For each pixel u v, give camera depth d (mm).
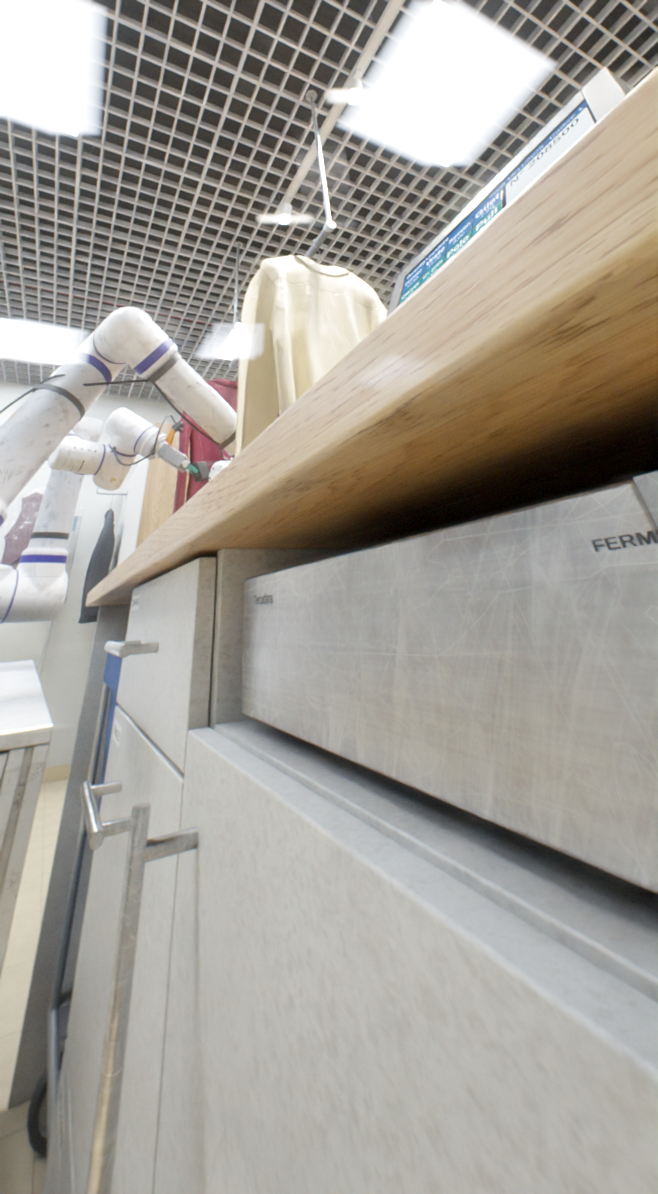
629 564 119
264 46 2358
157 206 2409
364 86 2568
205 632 375
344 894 150
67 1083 429
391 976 127
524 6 2267
